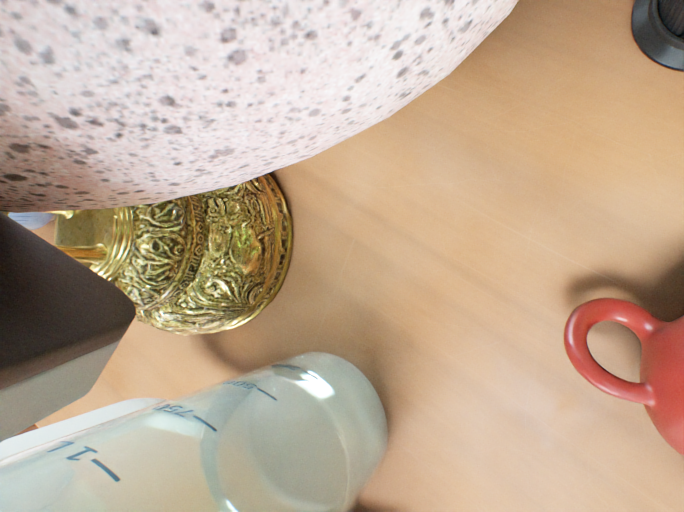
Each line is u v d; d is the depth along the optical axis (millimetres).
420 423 252
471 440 241
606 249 220
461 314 246
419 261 256
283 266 282
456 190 249
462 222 247
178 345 321
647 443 211
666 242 210
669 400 157
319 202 281
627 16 220
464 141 248
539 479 228
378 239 266
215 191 248
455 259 248
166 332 326
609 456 216
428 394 251
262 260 261
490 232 241
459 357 245
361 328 268
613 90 221
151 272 219
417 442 252
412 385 255
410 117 261
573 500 222
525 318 233
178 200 227
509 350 235
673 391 155
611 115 221
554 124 231
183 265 231
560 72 231
